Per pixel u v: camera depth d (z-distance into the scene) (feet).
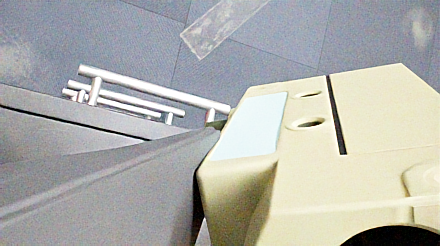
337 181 0.192
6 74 3.766
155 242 0.211
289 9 4.870
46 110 1.146
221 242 0.250
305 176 0.204
